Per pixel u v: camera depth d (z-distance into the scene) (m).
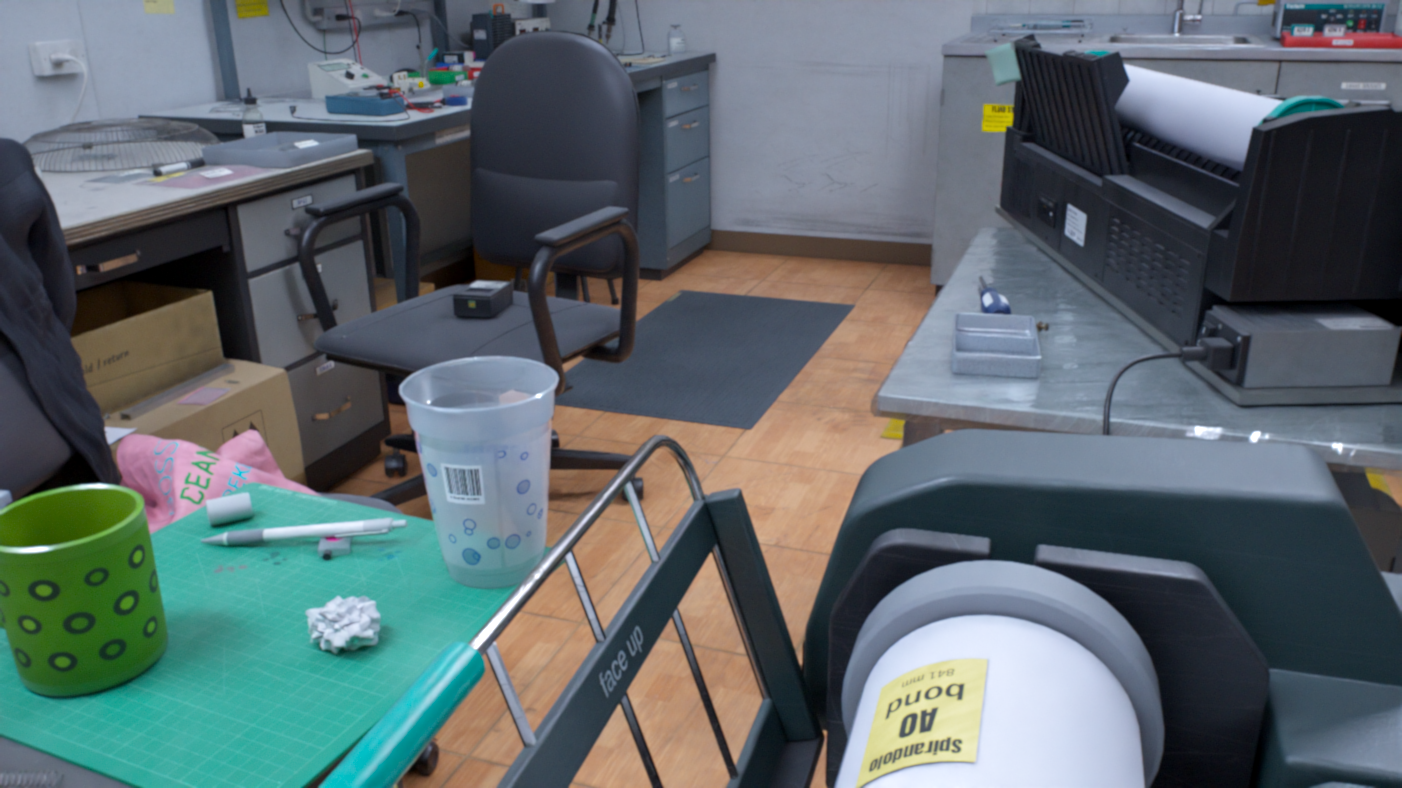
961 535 0.467
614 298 4.047
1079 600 0.414
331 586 0.765
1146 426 1.071
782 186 4.608
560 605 2.172
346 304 2.591
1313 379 1.105
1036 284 1.527
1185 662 0.445
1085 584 0.446
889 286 4.241
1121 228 1.383
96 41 2.730
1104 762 0.356
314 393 2.520
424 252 4.119
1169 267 1.248
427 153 4.068
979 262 1.640
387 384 3.157
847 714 0.449
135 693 0.655
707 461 2.785
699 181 4.530
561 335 2.307
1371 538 1.185
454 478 0.719
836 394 3.201
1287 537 0.455
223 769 0.592
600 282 4.347
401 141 2.653
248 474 1.465
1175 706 0.453
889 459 0.542
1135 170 1.417
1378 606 0.454
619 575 2.275
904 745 0.356
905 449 0.544
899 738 0.361
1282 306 1.162
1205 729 0.453
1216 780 0.459
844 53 4.347
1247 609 0.470
